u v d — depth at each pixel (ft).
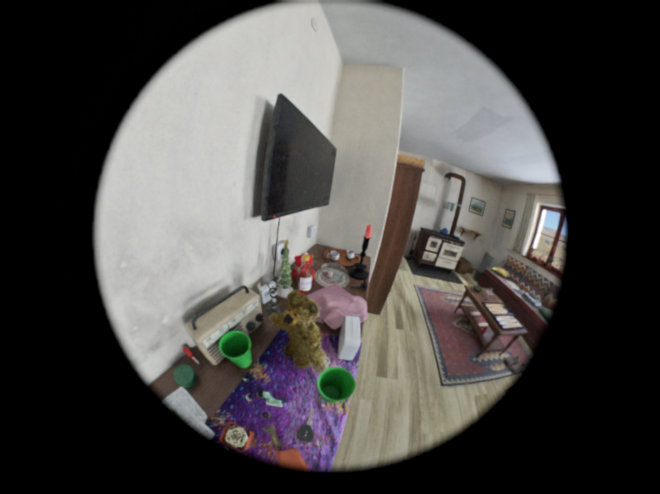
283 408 0.669
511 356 1.913
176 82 0.366
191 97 0.533
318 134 2.163
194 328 0.752
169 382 0.448
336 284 2.501
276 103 1.141
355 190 3.607
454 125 3.992
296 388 0.865
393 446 0.987
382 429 1.417
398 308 5.479
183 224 0.841
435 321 4.640
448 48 1.073
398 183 3.819
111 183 0.255
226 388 0.678
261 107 1.210
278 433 0.460
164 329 0.640
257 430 0.439
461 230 9.593
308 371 1.048
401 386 2.415
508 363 1.781
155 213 0.599
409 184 3.732
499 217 7.793
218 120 0.843
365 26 1.235
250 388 0.758
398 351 3.518
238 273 1.575
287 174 1.691
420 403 1.856
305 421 0.595
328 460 0.300
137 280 0.480
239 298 1.246
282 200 1.737
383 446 1.030
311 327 1.031
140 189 0.457
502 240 7.222
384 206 3.507
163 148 0.526
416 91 3.052
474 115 2.789
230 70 0.668
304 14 0.774
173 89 0.379
